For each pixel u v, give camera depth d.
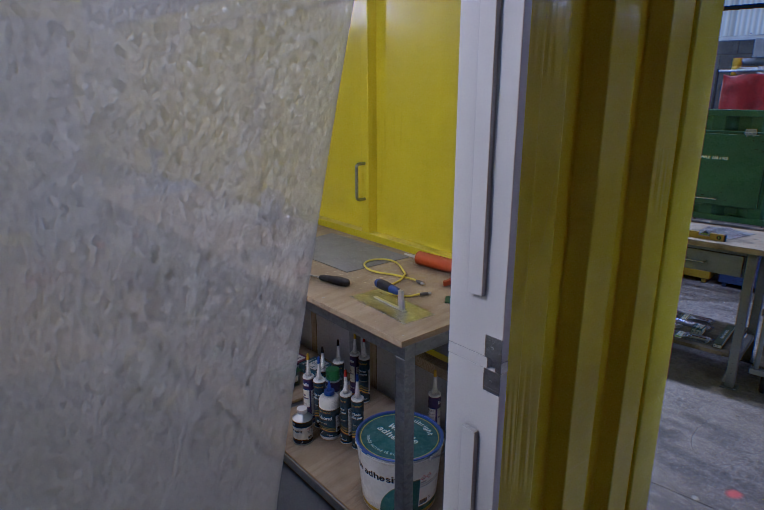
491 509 1.207
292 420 2.258
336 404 2.259
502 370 1.118
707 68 1.430
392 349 1.573
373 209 2.615
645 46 1.307
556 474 1.426
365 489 1.914
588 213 1.234
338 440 2.292
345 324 1.730
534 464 1.395
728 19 8.806
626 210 1.413
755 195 3.596
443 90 2.188
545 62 1.013
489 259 1.086
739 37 8.703
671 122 1.375
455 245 1.148
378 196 2.604
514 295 1.097
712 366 3.803
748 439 3.015
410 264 2.179
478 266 1.095
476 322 1.142
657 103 1.326
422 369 2.434
